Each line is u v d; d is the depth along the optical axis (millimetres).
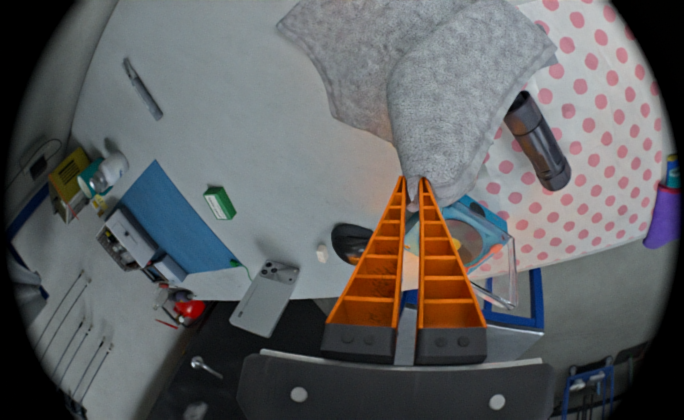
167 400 976
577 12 188
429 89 214
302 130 412
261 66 365
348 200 467
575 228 353
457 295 133
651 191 257
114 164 574
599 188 302
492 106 224
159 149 540
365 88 316
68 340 779
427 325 131
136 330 1092
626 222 306
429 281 129
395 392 90
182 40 365
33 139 435
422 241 146
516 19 203
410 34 264
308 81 361
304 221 530
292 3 297
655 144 219
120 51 404
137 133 534
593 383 1789
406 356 856
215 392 1200
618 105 226
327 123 393
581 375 1842
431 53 223
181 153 525
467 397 83
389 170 410
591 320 1582
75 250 933
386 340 108
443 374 92
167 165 564
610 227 324
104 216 913
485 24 214
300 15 281
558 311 1636
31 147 447
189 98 434
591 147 277
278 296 570
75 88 478
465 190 298
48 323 694
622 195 288
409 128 204
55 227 861
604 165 280
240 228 609
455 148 189
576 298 1509
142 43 383
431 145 190
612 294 1371
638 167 253
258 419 87
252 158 475
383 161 404
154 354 1126
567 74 241
